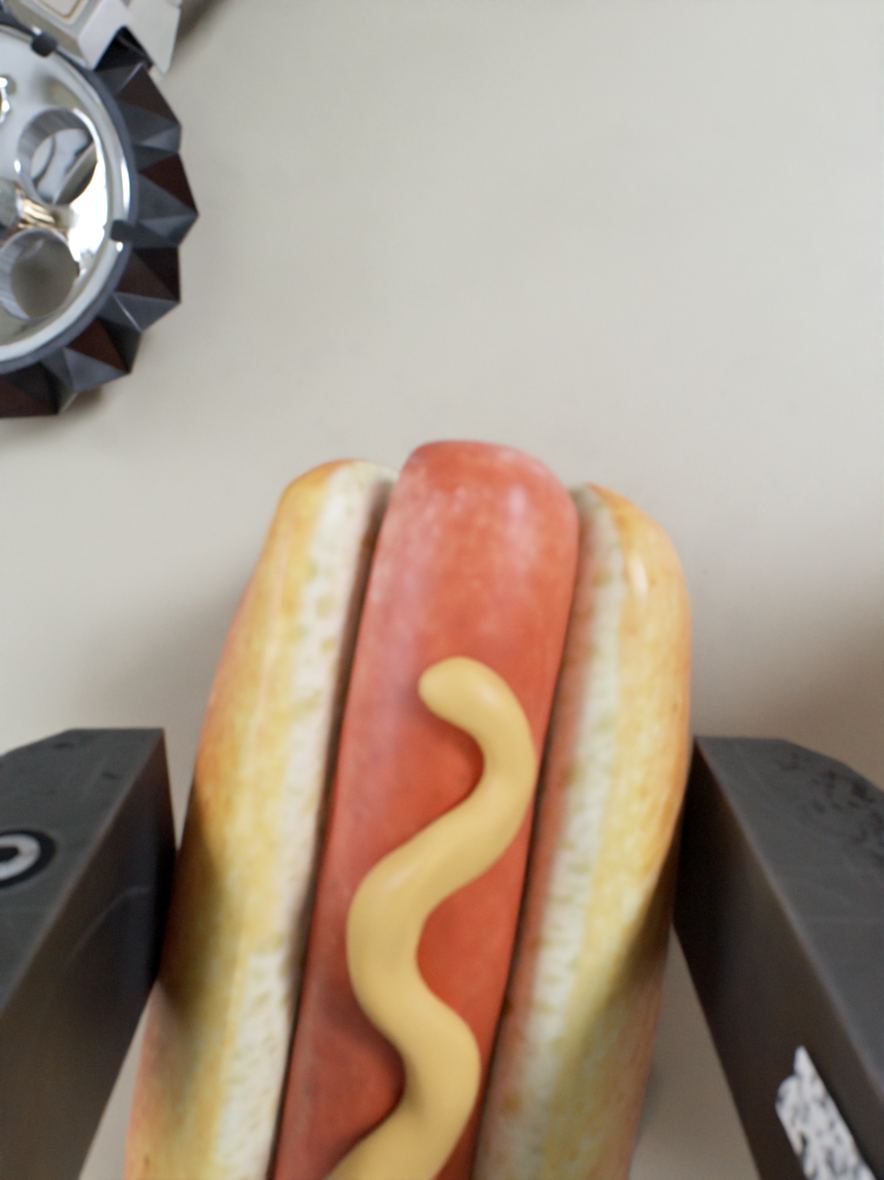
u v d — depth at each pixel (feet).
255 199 0.398
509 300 0.399
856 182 0.395
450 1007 0.256
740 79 0.393
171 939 0.302
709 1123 0.416
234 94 0.396
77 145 0.384
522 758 0.236
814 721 0.406
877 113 0.393
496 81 0.394
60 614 0.407
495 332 0.399
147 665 0.408
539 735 0.262
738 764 0.304
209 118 0.396
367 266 0.399
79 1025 0.242
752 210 0.396
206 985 0.267
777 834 0.267
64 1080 0.232
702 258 0.397
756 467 0.401
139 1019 0.293
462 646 0.241
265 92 0.395
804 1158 0.217
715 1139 0.416
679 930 0.335
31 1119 0.213
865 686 0.405
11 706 0.410
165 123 0.365
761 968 0.252
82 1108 0.245
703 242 0.397
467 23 0.393
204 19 0.394
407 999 0.242
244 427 0.403
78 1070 0.241
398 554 0.251
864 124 0.394
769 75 0.393
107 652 0.408
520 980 0.273
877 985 0.212
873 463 0.401
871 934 0.228
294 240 0.398
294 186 0.397
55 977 0.226
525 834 0.266
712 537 0.403
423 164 0.396
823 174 0.395
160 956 0.315
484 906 0.254
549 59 0.394
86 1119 0.248
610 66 0.393
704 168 0.395
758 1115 0.251
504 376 0.400
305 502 0.261
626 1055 0.285
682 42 0.393
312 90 0.395
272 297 0.400
